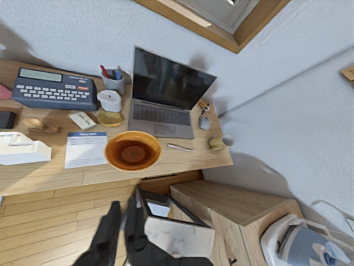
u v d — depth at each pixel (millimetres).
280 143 577
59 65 372
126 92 454
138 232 75
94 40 307
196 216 568
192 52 365
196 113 580
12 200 644
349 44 384
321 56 424
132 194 895
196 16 298
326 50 400
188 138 480
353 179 389
